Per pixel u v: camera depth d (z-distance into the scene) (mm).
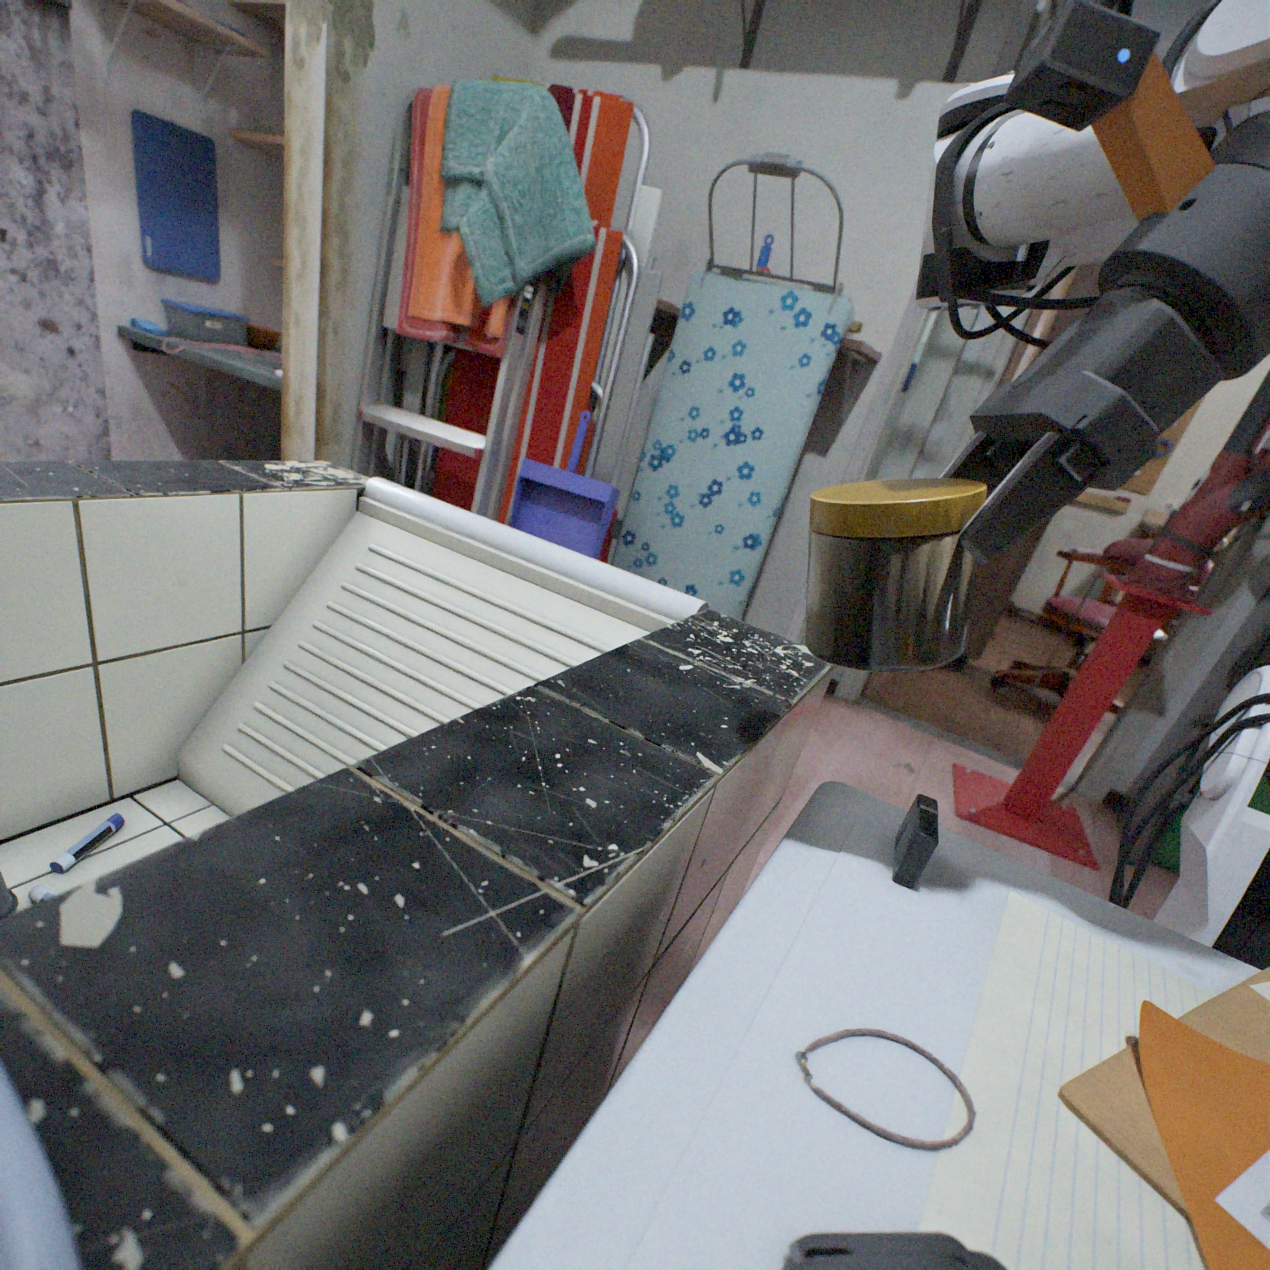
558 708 438
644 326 1548
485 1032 246
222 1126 185
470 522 780
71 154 1838
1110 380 327
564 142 1397
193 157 2054
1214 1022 366
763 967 338
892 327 1599
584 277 1580
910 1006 335
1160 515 4906
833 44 1499
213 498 684
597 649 696
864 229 1570
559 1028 331
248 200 2241
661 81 1683
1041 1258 243
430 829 310
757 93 1594
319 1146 186
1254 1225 267
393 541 811
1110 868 2298
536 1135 386
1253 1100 321
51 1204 143
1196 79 336
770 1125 265
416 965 244
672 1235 223
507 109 1390
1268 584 2298
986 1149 276
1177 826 2308
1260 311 312
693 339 1551
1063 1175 273
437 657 732
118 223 1984
